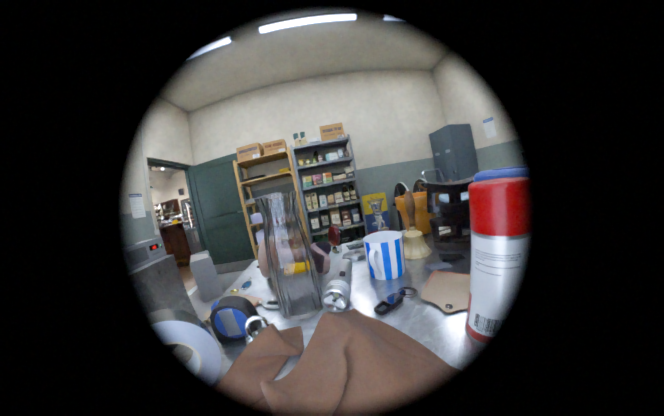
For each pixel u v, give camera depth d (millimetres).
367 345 171
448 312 208
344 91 2937
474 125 2402
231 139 2958
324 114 2977
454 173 2620
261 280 458
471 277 162
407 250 418
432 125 3064
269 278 463
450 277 281
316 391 138
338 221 2800
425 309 233
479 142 2408
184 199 6069
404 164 3134
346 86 2926
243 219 2993
